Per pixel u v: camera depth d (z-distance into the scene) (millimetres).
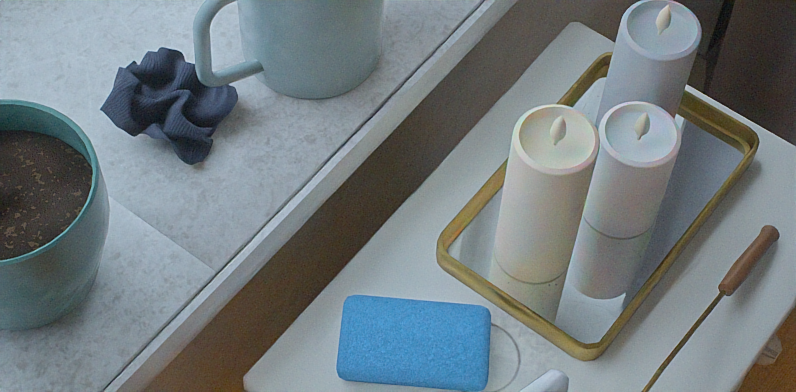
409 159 1431
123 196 1059
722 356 1084
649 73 1084
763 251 1116
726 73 1776
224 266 1036
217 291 1021
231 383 1360
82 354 989
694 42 1077
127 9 1154
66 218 943
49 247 900
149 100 1069
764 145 1190
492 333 1087
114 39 1137
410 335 1059
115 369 984
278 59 1075
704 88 2061
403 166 1428
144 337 997
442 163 1169
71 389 975
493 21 1184
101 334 998
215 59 1130
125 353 990
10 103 958
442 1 1170
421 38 1149
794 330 1964
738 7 1673
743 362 1082
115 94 1060
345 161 1086
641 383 1069
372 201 1409
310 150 1087
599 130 1064
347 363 1046
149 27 1145
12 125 979
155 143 1085
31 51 1128
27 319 968
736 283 1091
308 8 1020
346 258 1437
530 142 1002
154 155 1079
